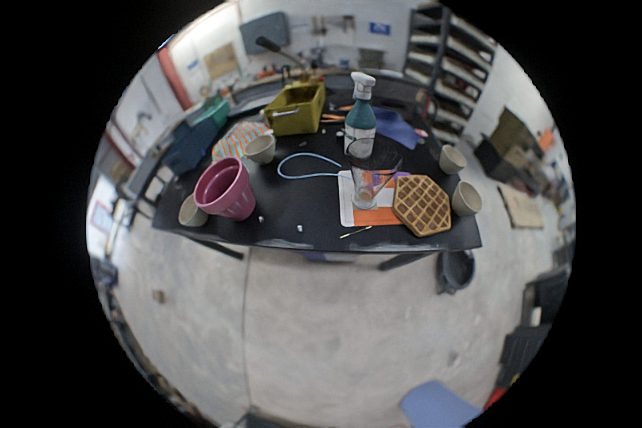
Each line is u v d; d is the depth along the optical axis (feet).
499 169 4.114
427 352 2.450
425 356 2.399
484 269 3.224
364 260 3.762
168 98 3.167
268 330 3.013
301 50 3.611
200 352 2.324
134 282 2.904
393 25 1.824
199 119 1.751
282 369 2.488
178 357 1.858
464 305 2.871
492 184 4.823
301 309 3.286
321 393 2.120
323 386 2.249
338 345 2.846
